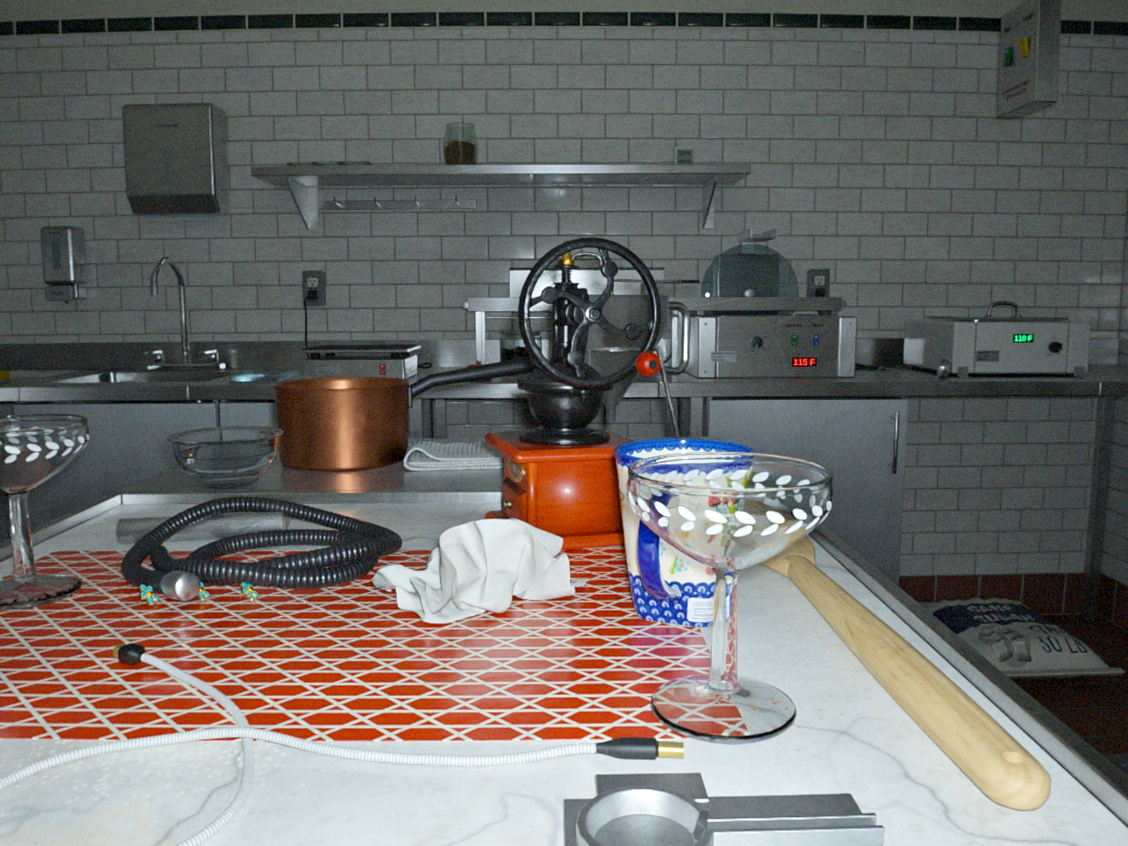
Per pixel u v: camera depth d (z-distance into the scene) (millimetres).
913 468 3032
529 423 2993
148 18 2793
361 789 405
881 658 504
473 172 2634
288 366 2906
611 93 2851
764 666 542
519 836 369
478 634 594
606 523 821
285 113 2844
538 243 2912
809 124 2873
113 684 513
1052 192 2912
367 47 2820
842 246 2927
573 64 2839
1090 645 2828
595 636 590
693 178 2746
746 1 2818
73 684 512
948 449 3025
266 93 2835
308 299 2862
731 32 2830
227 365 2903
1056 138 2888
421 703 491
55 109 2830
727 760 430
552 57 2833
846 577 717
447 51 2826
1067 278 2951
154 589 661
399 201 2880
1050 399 3008
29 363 2892
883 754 434
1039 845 356
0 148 2844
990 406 3007
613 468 816
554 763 429
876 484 2384
